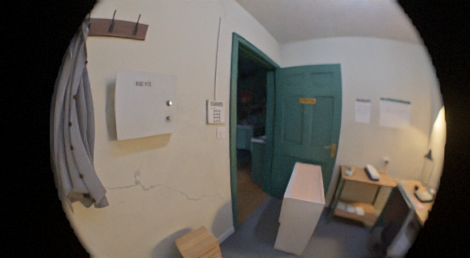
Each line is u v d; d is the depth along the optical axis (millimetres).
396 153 848
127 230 371
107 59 274
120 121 344
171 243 600
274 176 1838
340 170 1352
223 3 714
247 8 908
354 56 1054
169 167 631
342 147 1352
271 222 1352
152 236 495
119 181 387
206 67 752
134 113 392
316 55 1378
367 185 1122
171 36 505
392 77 775
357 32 862
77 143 166
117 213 348
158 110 483
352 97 1192
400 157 805
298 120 1524
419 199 303
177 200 673
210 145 876
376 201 1008
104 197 262
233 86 961
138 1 265
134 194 448
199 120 777
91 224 199
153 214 528
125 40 314
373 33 727
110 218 306
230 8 786
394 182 691
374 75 941
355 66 1081
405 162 747
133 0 240
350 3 509
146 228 474
